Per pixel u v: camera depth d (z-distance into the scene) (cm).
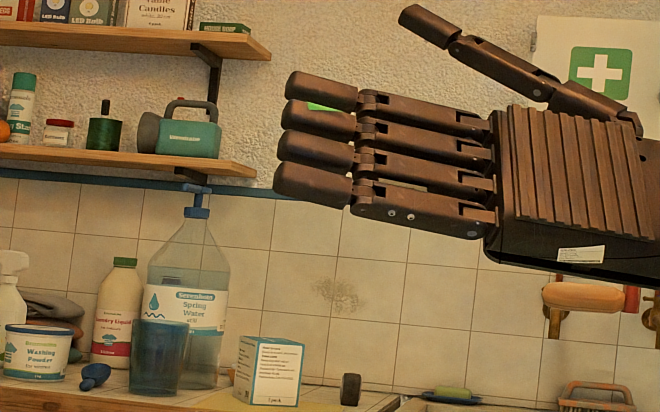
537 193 48.1
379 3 272.9
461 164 50.3
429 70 269.6
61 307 260.9
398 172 48.3
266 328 269.6
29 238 281.5
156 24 266.3
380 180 48.4
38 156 264.8
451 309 262.7
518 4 267.1
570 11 265.0
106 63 283.3
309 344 267.6
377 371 264.4
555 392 257.2
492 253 49.1
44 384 224.2
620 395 254.8
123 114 281.3
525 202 47.5
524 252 48.3
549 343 258.3
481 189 49.0
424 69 269.8
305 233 269.9
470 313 261.9
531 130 50.8
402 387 263.1
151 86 280.8
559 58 250.3
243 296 271.2
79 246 279.1
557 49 250.5
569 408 250.6
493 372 259.9
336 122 49.2
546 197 48.2
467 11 269.1
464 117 52.1
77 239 279.4
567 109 55.4
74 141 282.9
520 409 254.8
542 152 50.1
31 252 281.1
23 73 271.4
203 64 279.0
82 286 278.2
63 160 270.8
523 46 266.2
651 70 246.7
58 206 280.9
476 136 51.7
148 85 280.9
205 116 277.7
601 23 249.4
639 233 47.9
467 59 57.4
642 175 50.5
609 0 263.6
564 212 47.8
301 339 268.0
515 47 266.5
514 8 267.2
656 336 235.7
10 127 270.6
